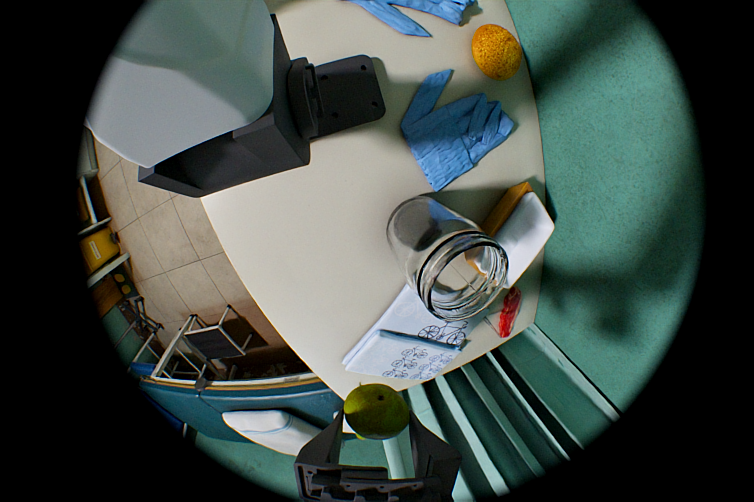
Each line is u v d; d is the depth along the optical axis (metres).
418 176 0.241
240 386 0.520
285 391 0.505
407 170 0.236
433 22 0.201
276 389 0.511
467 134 0.232
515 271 0.261
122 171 0.685
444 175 0.239
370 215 0.239
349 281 0.253
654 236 0.124
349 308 0.263
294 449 0.478
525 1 0.182
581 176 0.223
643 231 0.140
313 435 0.489
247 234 0.211
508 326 0.348
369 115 0.204
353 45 0.191
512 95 0.244
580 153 0.214
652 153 0.114
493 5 0.207
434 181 0.239
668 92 0.075
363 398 0.135
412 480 0.057
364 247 0.246
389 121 0.219
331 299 0.253
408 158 0.234
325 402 0.521
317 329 0.261
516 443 0.171
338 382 0.300
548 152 0.271
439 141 0.225
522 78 0.242
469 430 0.234
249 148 0.065
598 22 0.112
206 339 0.860
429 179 0.238
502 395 0.312
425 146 0.227
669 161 0.095
